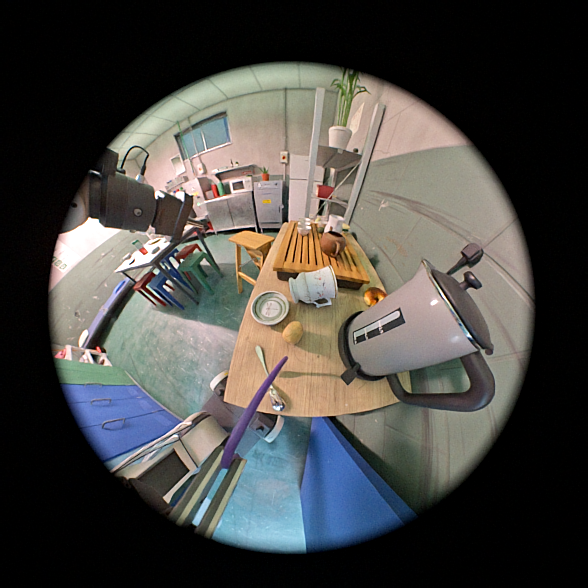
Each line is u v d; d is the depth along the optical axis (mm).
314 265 286
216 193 1408
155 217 82
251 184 1228
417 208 150
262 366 204
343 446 210
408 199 167
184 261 838
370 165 266
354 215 549
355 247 496
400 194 188
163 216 94
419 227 165
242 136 634
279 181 1145
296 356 219
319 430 424
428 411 97
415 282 86
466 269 71
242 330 242
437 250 130
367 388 178
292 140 752
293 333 197
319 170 926
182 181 989
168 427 289
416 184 120
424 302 69
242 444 372
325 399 172
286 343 233
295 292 241
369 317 163
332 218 306
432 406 54
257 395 61
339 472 147
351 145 336
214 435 184
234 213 1636
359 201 459
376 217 349
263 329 247
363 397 168
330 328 254
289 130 609
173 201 92
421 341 71
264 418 474
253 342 230
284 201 1619
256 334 240
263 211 1589
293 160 835
